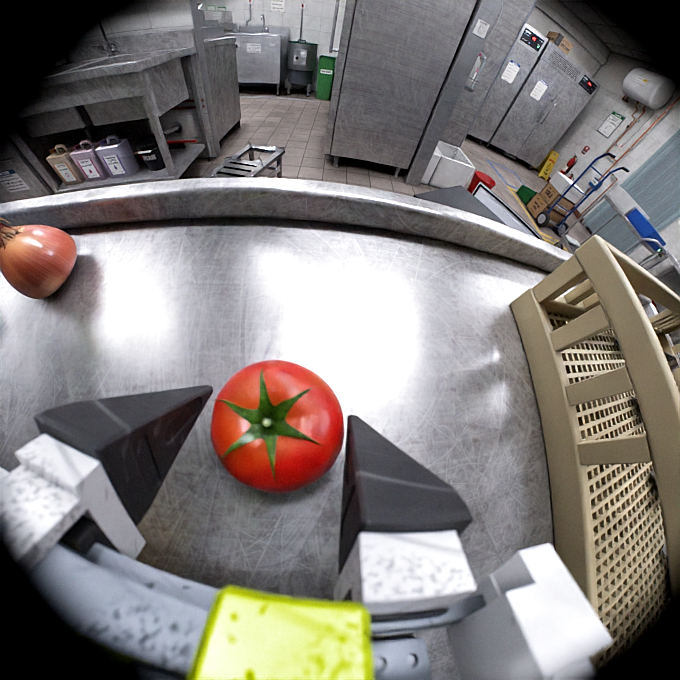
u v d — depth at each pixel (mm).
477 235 200
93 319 111
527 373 171
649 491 136
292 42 1929
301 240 174
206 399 87
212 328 132
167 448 60
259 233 169
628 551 107
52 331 98
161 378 112
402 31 802
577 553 94
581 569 87
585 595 78
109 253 132
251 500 99
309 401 86
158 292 131
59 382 89
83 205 116
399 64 988
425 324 166
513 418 151
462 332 171
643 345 84
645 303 312
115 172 975
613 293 102
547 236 2249
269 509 100
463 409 146
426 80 1075
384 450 71
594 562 86
